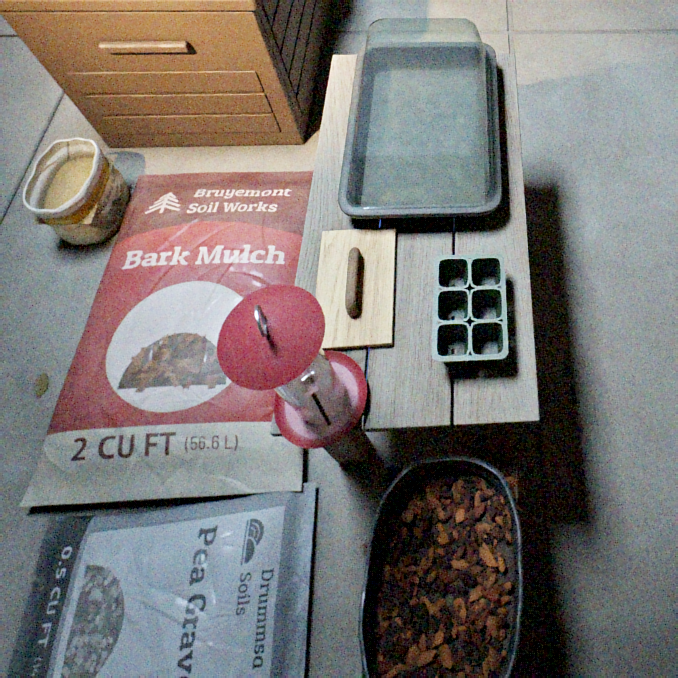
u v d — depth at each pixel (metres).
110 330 1.292
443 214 1.054
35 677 1.015
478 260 1.014
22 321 1.408
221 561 1.100
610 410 1.357
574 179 1.702
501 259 1.010
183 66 1.454
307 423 0.894
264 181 1.578
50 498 1.178
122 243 1.422
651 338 1.454
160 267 1.363
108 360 1.255
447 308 1.014
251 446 1.214
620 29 2.055
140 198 1.514
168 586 1.073
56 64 1.426
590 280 1.531
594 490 1.265
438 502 0.994
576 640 1.124
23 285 1.457
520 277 1.053
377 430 0.913
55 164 1.484
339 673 1.082
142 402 1.216
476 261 1.015
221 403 1.225
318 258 1.056
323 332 0.697
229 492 1.199
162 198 1.490
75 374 1.253
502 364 0.967
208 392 1.232
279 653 1.063
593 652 1.115
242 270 1.371
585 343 1.440
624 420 1.346
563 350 1.428
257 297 0.710
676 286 1.533
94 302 1.357
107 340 1.280
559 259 1.560
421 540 0.962
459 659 0.872
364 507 1.229
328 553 1.182
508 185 1.158
